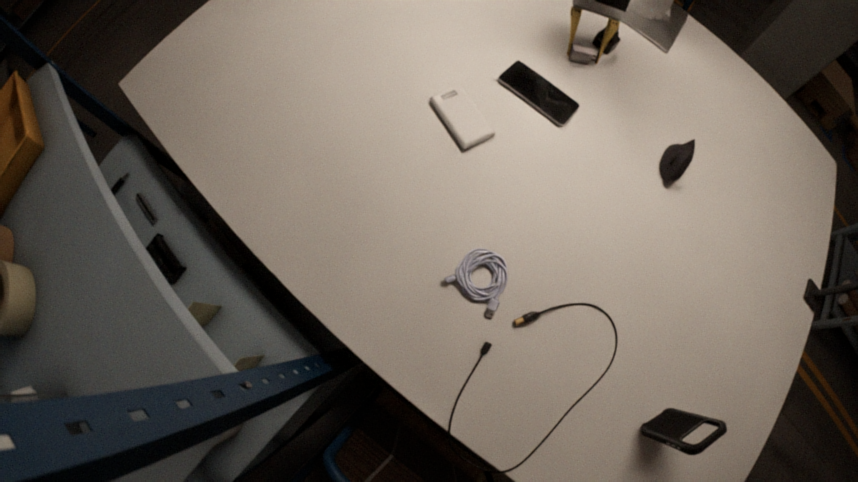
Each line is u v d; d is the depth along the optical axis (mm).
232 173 628
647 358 535
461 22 728
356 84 678
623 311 558
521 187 618
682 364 530
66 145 374
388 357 542
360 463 829
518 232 596
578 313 559
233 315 643
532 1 755
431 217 603
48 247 331
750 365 521
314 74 687
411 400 524
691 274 574
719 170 635
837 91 1495
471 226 599
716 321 548
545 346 545
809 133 682
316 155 635
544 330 552
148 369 296
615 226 599
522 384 530
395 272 578
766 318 545
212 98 678
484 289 561
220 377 283
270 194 615
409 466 841
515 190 616
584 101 671
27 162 354
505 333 552
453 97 650
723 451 477
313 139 644
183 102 679
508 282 574
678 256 584
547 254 586
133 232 362
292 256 585
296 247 589
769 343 530
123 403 155
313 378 481
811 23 1062
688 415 444
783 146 662
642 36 736
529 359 540
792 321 540
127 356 298
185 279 661
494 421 514
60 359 292
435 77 682
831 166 654
